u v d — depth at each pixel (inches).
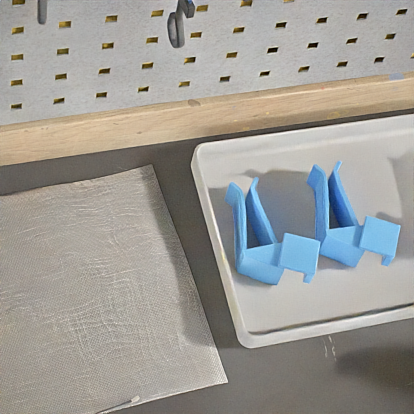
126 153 45.41
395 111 48.14
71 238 42.85
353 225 43.76
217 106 44.37
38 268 42.31
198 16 39.08
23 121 42.18
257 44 41.47
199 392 41.40
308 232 44.79
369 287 44.09
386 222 43.55
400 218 45.66
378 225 43.45
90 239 43.00
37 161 44.69
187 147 45.92
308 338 42.95
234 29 41.37
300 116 46.62
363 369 42.69
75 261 42.50
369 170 46.46
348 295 43.81
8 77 39.49
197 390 41.42
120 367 41.32
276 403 41.62
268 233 43.04
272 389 41.84
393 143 47.21
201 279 43.42
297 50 42.45
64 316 41.82
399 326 43.69
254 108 45.18
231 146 45.29
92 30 38.31
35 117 42.14
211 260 43.84
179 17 34.75
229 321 42.81
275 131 46.84
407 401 42.35
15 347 41.10
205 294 43.17
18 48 38.16
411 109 48.31
